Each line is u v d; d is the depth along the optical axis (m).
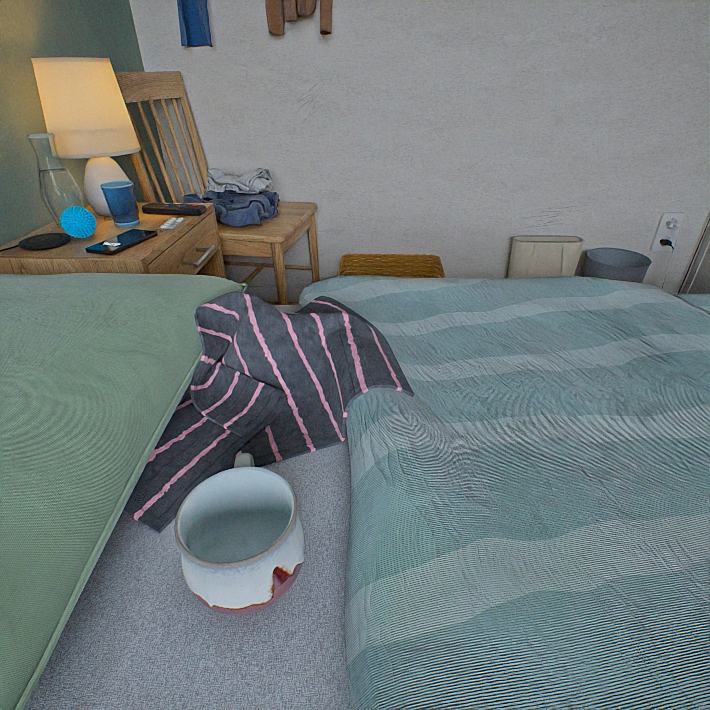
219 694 0.301
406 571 0.319
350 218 1.826
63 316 0.474
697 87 1.528
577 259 1.753
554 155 1.663
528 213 1.778
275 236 1.373
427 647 0.277
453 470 0.394
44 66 0.980
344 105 1.614
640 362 0.554
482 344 0.593
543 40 1.483
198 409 0.534
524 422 0.461
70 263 0.922
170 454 0.473
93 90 1.018
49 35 1.136
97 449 0.362
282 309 0.785
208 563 0.293
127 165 1.496
